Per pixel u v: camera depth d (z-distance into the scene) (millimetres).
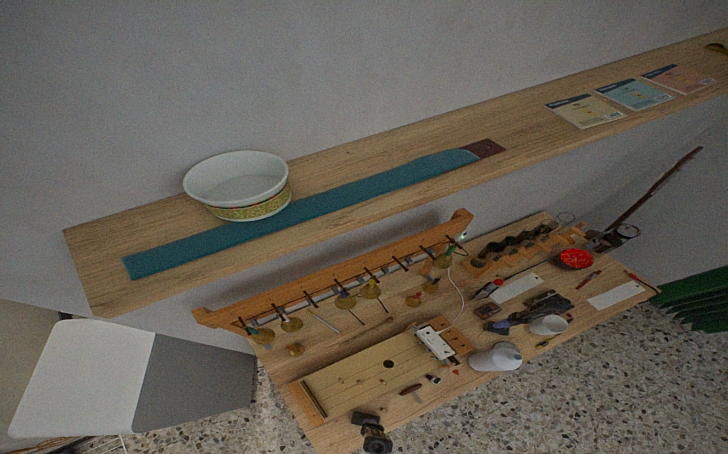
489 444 1444
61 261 383
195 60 248
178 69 249
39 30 197
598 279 1030
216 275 317
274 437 1476
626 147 934
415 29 304
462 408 1525
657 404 1517
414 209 689
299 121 345
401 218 704
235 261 315
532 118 425
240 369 1442
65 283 423
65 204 315
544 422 1487
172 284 302
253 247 323
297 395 810
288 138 360
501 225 1149
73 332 847
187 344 999
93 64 224
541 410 1513
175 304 617
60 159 273
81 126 257
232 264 313
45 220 322
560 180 953
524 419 1495
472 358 861
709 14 491
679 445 1428
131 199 344
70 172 288
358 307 995
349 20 270
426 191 359
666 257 1523
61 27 200
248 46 255
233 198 345
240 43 251
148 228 339
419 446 1446
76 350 821
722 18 517
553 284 1023
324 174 377
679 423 1473
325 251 691
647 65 488
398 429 1483
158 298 310
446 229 658
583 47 435
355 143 405
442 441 1454
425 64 347
